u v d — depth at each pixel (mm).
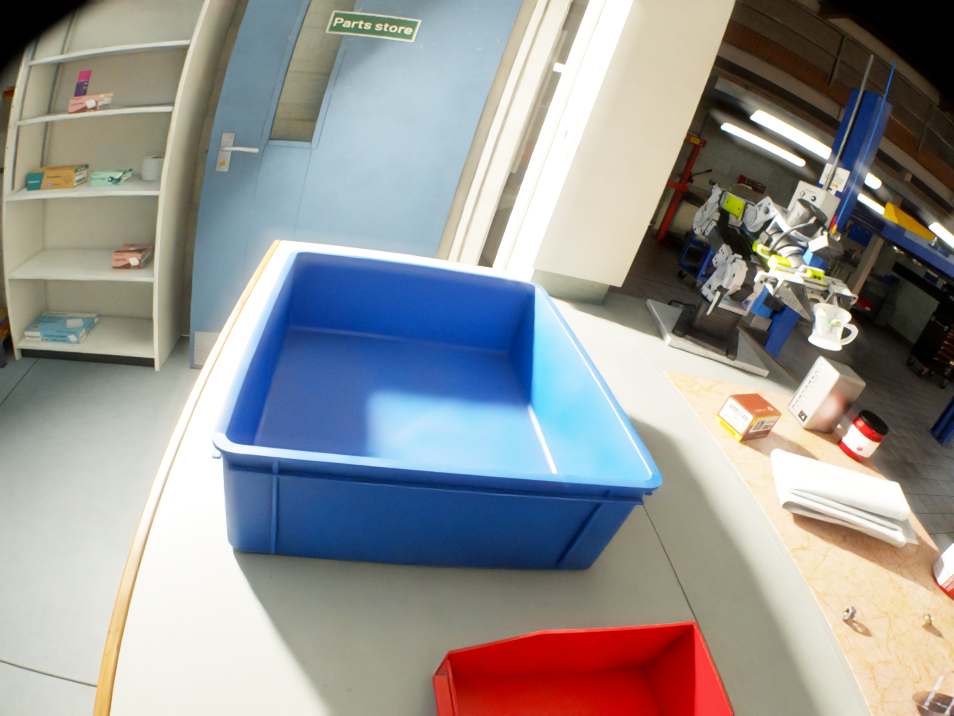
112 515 1429
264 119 1471
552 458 574
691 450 672
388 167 1685
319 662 338
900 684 397
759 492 628
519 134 1694
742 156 6212
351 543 399
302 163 1618
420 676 348
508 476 361
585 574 462
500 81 1538
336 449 515
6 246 1506
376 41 1332
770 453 718
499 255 1140
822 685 393
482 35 1360
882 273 7696
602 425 483
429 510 382
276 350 599
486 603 415
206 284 1869
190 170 1734
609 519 415
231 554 392
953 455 3705
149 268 1831
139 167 1710
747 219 847
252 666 321
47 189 1467
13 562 1164
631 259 950
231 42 1416
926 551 614
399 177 1718
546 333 632
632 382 786
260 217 1730
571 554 435
